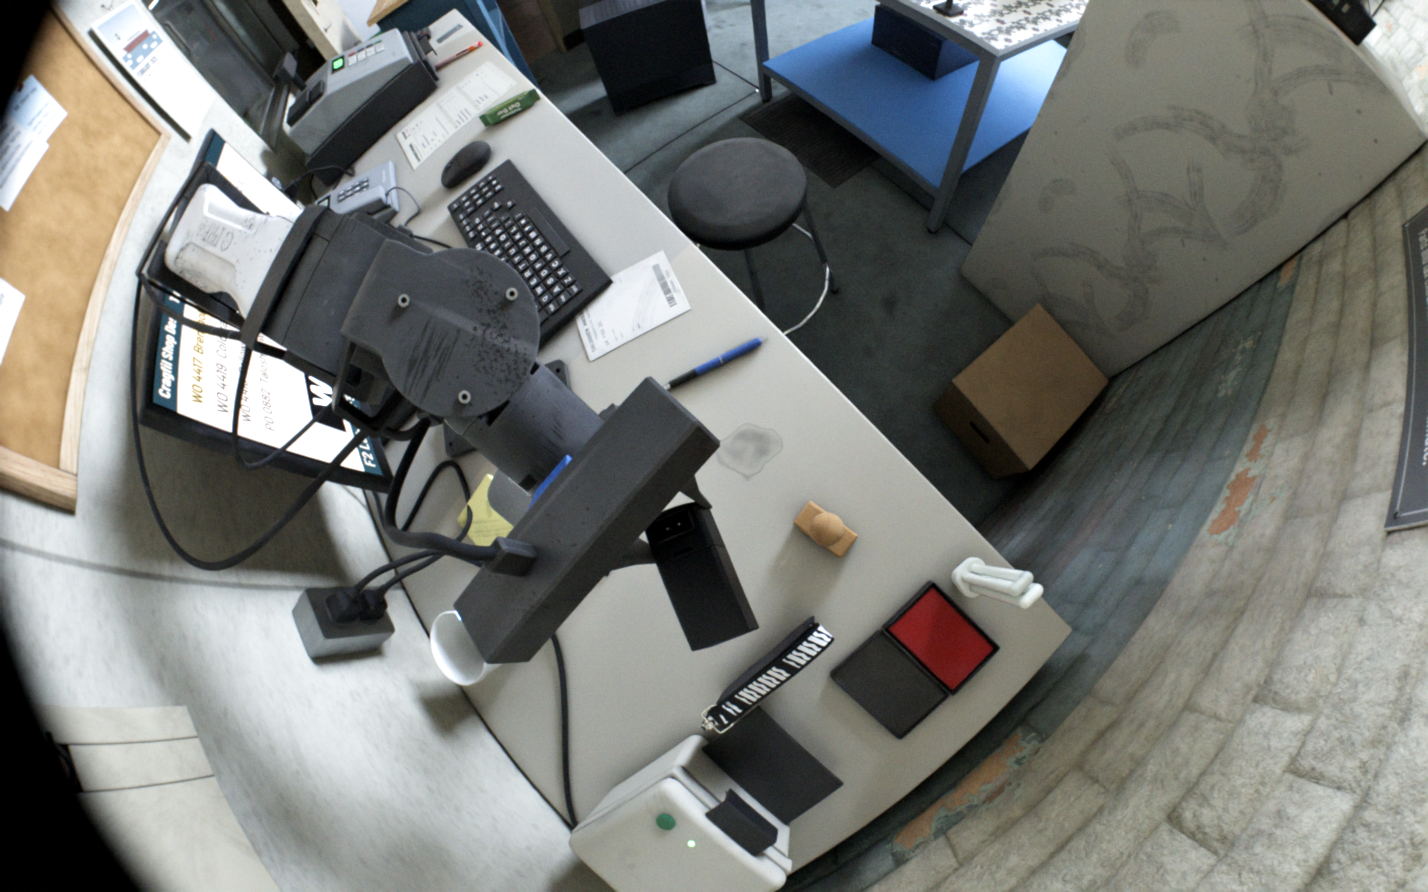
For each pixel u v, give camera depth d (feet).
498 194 2.020
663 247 1.932
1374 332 0.935
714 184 3.244
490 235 1.908
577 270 1.853
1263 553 0.980
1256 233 2.104
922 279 5.280
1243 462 1.411
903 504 1.586
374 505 1.546
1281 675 0.604
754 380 1.735
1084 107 2.631
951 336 5.049
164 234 0.672
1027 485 4.111
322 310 0.431
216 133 0.744
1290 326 1.626
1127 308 3.555
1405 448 0.578
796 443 1.659
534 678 1.357
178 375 0.453
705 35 5.612
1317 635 0.580
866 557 1.529
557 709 1.322
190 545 0.510
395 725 0.898
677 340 1.790
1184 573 1.291
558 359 1.732
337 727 0.679
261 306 0.380
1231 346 2.187
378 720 0.849
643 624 1.448
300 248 0.419
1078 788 0.865
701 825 0.881
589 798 1.198
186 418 0.449
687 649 1.423
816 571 1.515
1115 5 1.888
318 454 0.929
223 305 0.562
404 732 0.910
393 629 1.107
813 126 6.079
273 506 0.974
